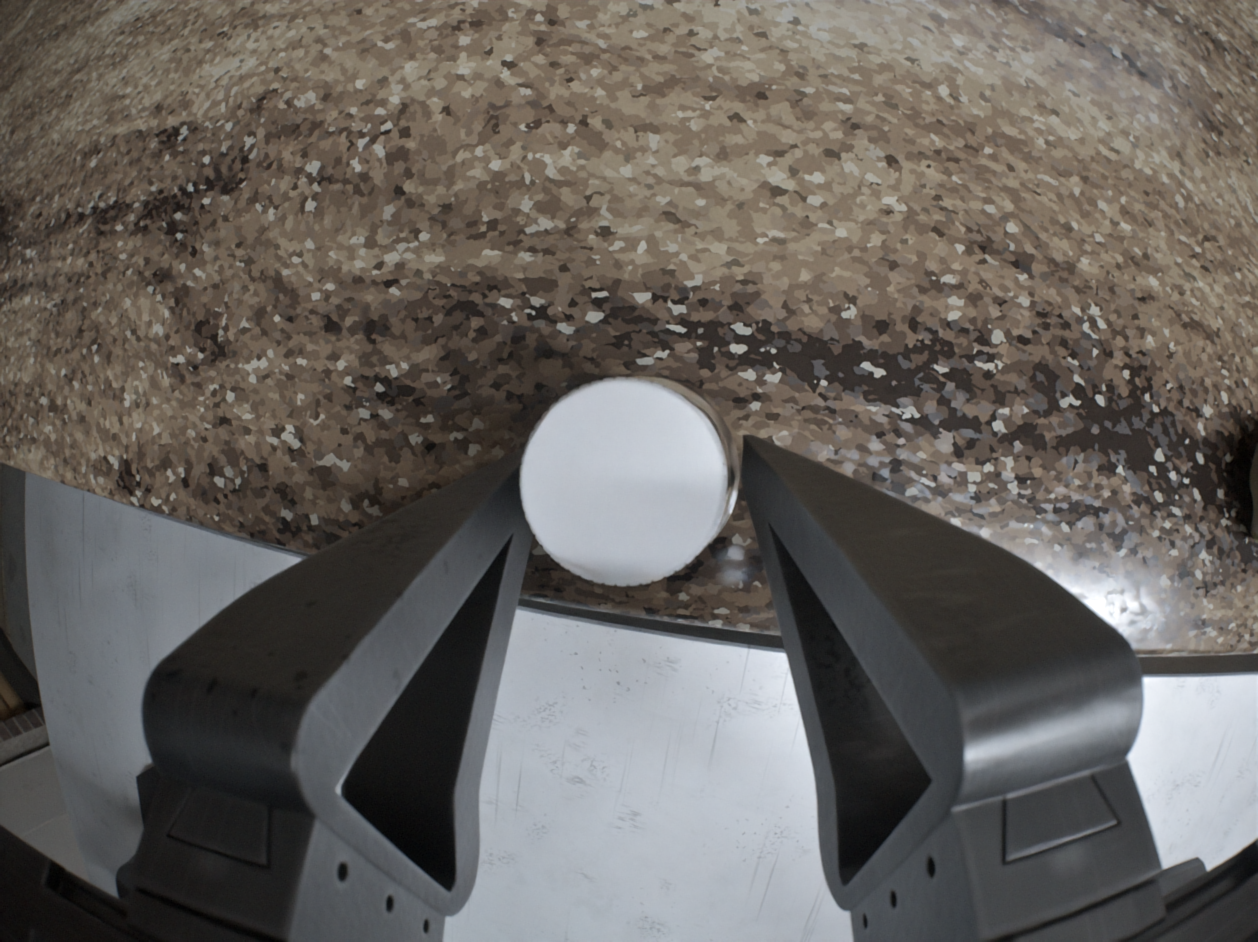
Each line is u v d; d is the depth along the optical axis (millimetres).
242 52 183
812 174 164
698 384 169
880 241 162
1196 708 237
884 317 163
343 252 179
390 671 60
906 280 162
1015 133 156
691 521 87
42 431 198
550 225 172
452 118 174
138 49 191
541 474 89
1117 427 155
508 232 173
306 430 181
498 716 277
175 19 189
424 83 175
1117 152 152
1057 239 156
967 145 158
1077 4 150
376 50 177
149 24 191
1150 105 148
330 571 67
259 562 289
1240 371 148
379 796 75
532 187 172
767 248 166
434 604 71
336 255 179
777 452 100
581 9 169
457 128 174
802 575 93
